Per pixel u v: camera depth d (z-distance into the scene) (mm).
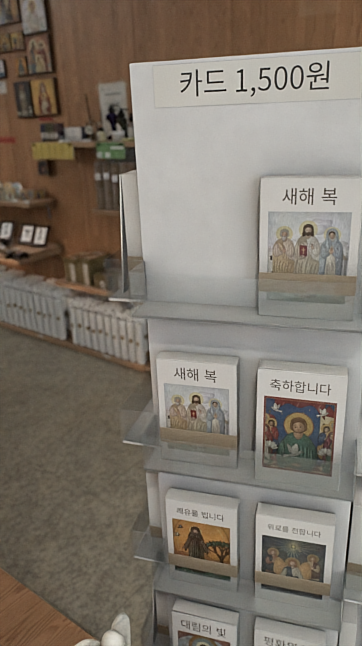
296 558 693
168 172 580
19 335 3836
